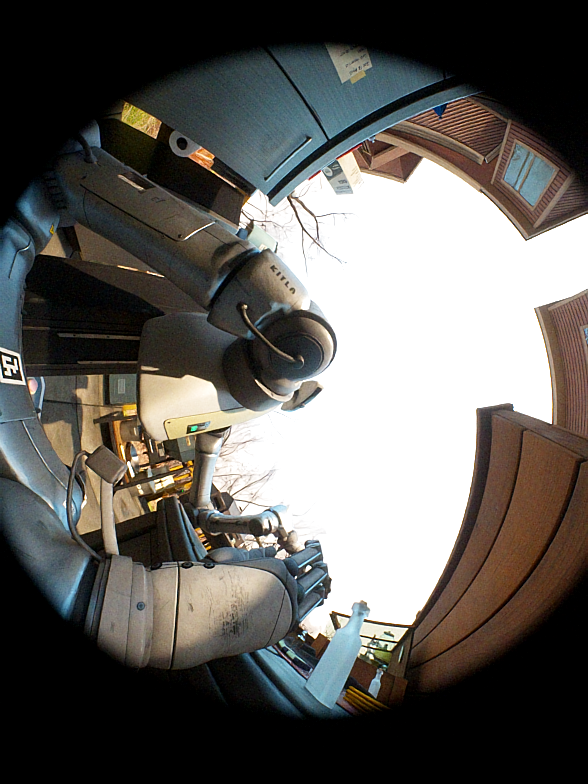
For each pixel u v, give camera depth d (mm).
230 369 174
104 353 134
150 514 132
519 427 129
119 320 117
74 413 272
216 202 343
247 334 141
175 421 144
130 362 191
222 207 372
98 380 562
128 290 116
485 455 250
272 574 51
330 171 266
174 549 81
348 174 261
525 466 93
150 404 111
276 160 183
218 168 200
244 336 143
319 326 142
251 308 121
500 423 192
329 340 154
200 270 86
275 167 207
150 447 816
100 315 89
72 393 271
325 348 158
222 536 1043
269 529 249
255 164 184
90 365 124
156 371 124
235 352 174
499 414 213
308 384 470
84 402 373
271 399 191
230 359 176
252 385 173
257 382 171
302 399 470
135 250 55
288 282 118
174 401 128
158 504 155
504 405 225
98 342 112
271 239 796
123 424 705
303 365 165
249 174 214
